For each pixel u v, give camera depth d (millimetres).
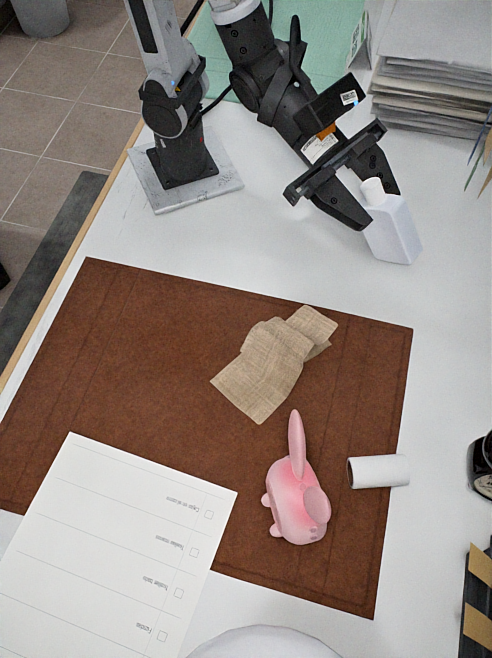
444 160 929
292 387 713
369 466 640
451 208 878
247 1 642
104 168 2180
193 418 707
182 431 698
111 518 646
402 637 588
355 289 804
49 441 693
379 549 629
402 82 898
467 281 810
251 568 620
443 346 758
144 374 737
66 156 2214
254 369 732
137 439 694
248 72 699
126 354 752
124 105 2360
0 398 724
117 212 878
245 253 837
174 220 869
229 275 818
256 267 824
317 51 1067
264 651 271
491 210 875
